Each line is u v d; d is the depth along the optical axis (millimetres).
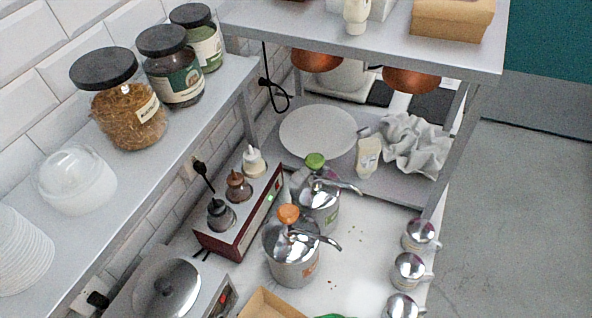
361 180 1073
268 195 1019
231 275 960
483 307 1727
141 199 545
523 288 1775
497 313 1706
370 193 1054
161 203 957
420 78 821
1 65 510
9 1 497
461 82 1035
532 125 2422
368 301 895
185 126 645
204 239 931
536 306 1717
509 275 1820
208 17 673
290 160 1141
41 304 448
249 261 983
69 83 615
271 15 774
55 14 563
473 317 1701
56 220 529
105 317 733
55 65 583
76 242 502
